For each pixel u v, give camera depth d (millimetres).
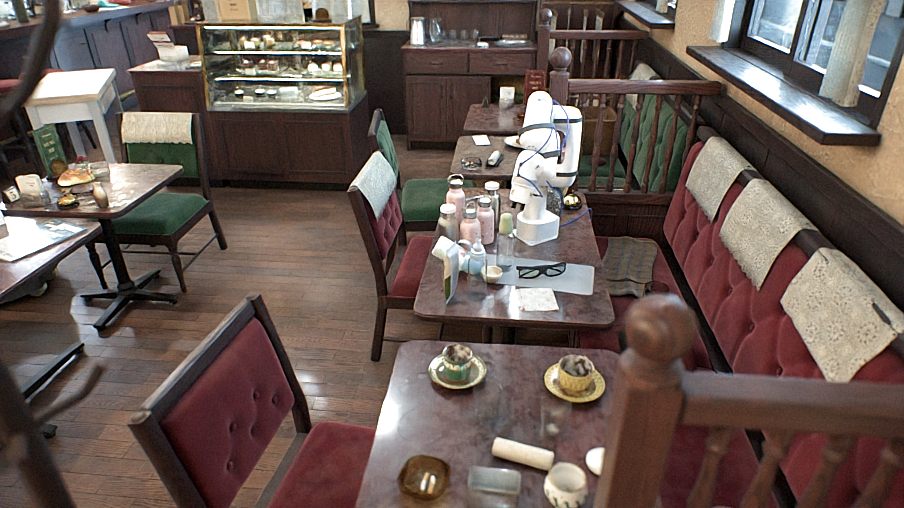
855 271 1339
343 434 1601
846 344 1246
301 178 4158
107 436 2145
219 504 1277
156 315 2837
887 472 783
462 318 1699
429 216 2953
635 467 792
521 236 2109
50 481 700
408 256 2503
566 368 1434
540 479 1181
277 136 4022
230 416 1328
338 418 2213
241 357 1391
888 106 1319
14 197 2477
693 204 2241
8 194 2454
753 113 2048
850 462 1177
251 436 1402
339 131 3948
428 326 2733
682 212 2369
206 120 4022
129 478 1976
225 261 3309
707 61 2169
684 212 2362
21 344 2643
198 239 3558
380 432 1298
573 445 1259
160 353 2575
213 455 1263
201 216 3139
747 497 843
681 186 2411
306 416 1673
